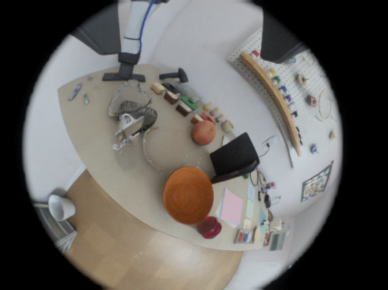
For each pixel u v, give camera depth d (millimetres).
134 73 338
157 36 309
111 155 165
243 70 302
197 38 289
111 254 336
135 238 597
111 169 154
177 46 361
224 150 278
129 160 165
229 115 528
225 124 473
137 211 144
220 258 786
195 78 474
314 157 223
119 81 266
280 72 189
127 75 270
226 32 202
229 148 263
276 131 408
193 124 366
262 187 501
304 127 235
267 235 577
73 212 327
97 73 217
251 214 315
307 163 289
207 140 279
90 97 175
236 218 254
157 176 202
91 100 175
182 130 315
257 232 259
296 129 254
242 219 272
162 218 161
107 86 226
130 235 591
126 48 148
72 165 434
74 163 454
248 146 213
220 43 269
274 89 219
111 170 153
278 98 229
